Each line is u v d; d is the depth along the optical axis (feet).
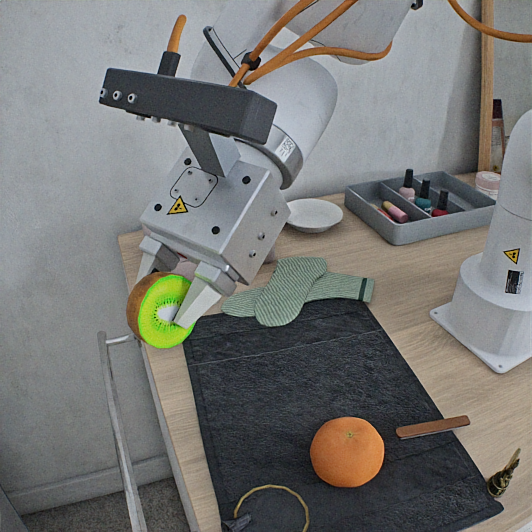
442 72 2.842
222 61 1.110
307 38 1.036
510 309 1.571
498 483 1.214
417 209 2.548
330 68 2.569
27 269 2.539
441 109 2.998
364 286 2.101
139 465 3.722
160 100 0.891
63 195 2.403
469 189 2.787
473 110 3.100
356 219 2.683
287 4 1.055
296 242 2.471
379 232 2.511
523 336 1.622
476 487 1.246
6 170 2.213
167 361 1.747
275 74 1.138
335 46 1.111
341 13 1.002
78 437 3.373
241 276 1.143
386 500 1.236
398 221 2.602
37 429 3.185
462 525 1.150
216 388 1.617
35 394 3.016
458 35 2.731
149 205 1.146
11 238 2.409
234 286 1.143
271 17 1.105
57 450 3.368
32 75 2.026
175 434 1.465
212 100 0.828
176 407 1.560
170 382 1.657
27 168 2.252
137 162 2.466
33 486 3.490
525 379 1.607
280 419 1.499
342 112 2.751
